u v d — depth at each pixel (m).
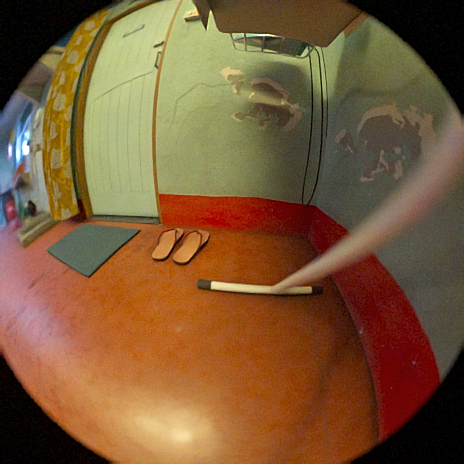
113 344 0.216
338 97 0.320
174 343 0.263
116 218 0.839
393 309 0.165
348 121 0.318
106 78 0.383
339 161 0.428
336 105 0.353
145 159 0.689
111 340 0.223
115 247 0.545
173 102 0.477
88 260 0.447
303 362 0.222
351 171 0.366
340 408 0.092
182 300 0.376
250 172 0.615
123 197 0.803
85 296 0.306
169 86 0.433
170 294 0.389
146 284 0.409
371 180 0.277
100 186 0.778
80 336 0.191
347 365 0.183
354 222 0.366
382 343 0.155
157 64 0.396
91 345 0.187
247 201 0.678
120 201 0.818
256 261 0.547
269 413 0.128
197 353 0.249
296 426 0.088
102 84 0.401
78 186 0.710
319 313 0.336
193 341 0.274
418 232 0.132
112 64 0.323
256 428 0.099
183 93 0.455
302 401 0.139
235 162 0.601
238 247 0.625
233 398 0.163
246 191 0.657
